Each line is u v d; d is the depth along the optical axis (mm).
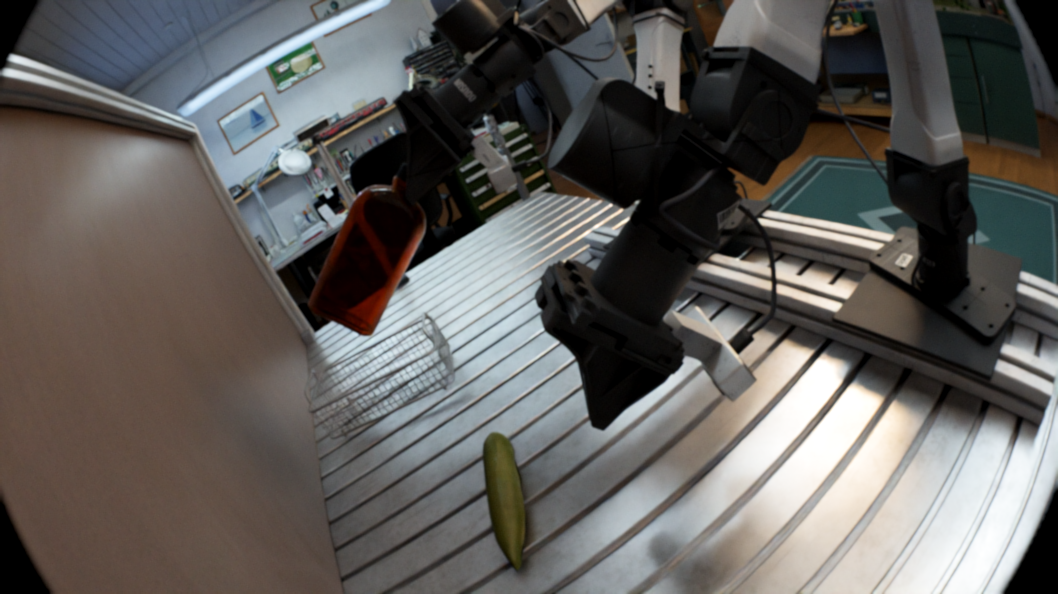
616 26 606
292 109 3361
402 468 589
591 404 363
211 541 275
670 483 409
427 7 3615
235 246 953
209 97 2446
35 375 162
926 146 274
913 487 267
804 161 2647
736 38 259
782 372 454
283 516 434
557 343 694
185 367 420
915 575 204
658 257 299
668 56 633
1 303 139
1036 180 1251
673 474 417
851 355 420
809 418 389
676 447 443
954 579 171
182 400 373
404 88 3728
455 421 633
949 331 313
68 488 147
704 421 454
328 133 3399
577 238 981
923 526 241
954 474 254
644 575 338
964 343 292
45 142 245
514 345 736
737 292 576
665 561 341
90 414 213
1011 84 1281
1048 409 192
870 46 2937
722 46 277
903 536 239
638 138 271
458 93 501
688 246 296
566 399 589
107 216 368
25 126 199
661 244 302
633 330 306
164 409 329
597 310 290
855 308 409
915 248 410
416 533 481
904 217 1722
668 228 294
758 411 430
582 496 442
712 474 395
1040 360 211
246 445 463
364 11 2768
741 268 574
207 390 445
